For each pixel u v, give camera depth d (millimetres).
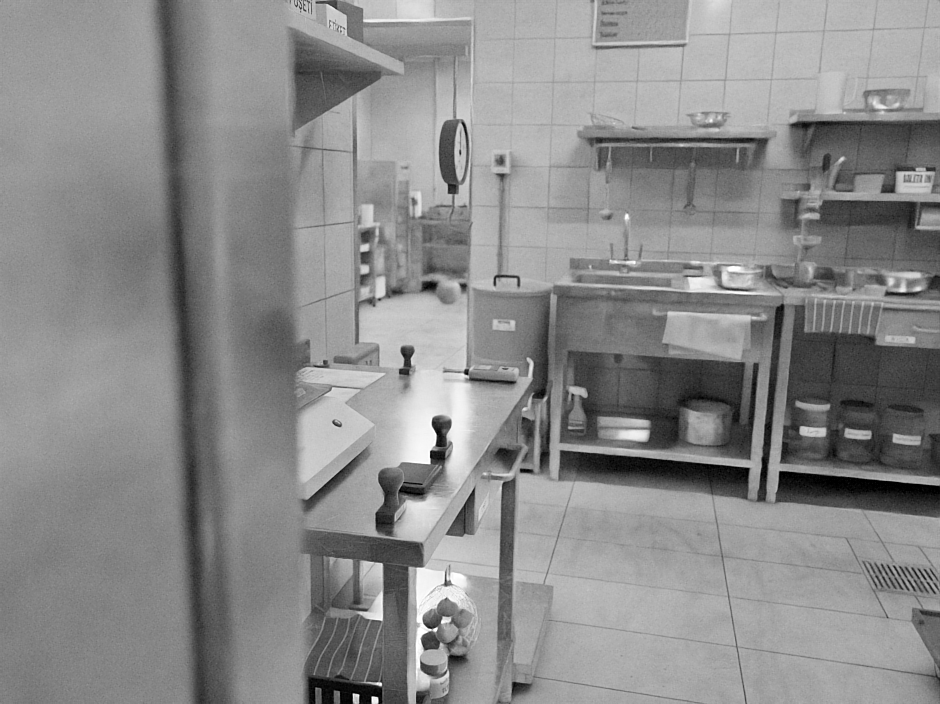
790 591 2753
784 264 3854
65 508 157
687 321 3363
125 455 173
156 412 183
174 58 192
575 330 3557
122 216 167
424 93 10011
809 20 3691
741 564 2937
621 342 3522
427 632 2036
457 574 2643
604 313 3515
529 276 4197
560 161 4050
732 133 3590
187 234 200
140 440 178
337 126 2259
